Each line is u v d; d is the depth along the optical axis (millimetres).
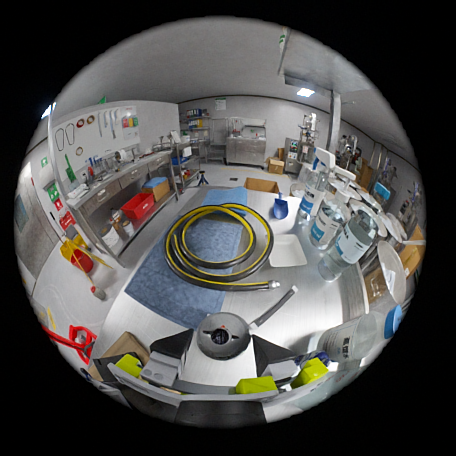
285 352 59
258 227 325
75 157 574
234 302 186
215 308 176
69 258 775
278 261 243
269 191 1585
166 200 1680
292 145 2507
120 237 1131
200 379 81
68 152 457
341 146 2475
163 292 194
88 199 614
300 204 345
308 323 136
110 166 1092
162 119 1663
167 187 1804
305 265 228
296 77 149
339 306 138
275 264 238
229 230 314
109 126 830
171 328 148
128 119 1024
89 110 435
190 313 168
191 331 101
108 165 995
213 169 3285
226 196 435
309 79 128
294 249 258
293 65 93
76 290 676
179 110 3344
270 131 3217
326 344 77
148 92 1544
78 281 775
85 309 566
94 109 491
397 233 452
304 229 313
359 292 115
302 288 190
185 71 1046
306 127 1890
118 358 66
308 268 221
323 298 164
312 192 286
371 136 1307
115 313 145
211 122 3506
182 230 297
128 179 988
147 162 1140
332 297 159
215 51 531
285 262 239
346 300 141
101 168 981
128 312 155
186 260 249
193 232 311
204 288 204
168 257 238
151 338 127
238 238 293
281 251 262
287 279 210
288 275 216
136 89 1174
